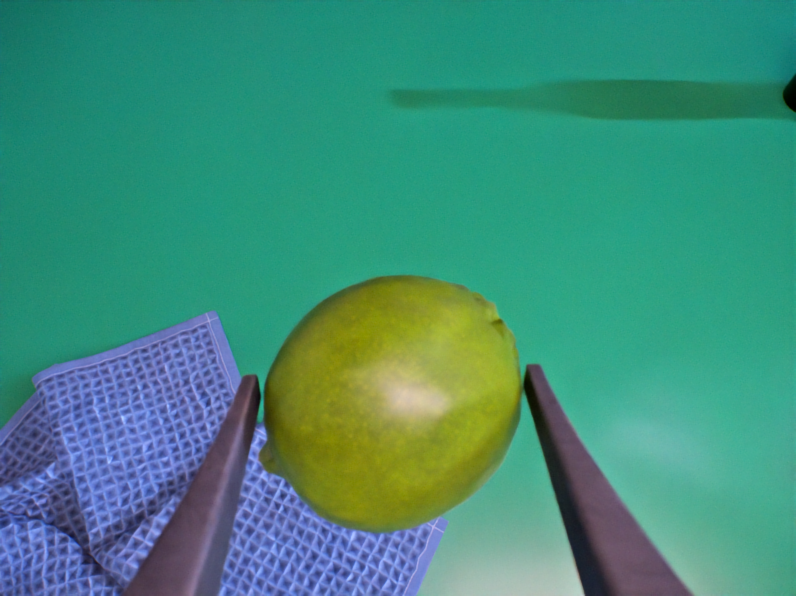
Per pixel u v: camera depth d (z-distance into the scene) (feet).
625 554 0.335
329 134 2.087
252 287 1.836
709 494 1.550
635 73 2.180
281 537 1.517
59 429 1.579
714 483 1.562
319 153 2.052
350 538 1.513
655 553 0.335
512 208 1.940
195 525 0.363
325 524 1.529
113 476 1.562
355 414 0.418
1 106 2.173
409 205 1.953
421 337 0.432
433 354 0.430
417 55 2.240
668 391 1.670
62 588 1.434
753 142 2.035
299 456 0.440
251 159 2.047
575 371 1.700
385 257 1.871
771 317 1.759
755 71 2.172
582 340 1.740
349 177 2.006
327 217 1.940
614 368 1.701
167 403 1.673
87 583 1.434
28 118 2.146
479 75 2.191
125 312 1.808
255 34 2.305
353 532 1.519
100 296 1.833
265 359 1.734
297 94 2.169
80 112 2.153
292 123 2.111
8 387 1.714
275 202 1.969
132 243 1.912
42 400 1.642
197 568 0.339
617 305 1.785
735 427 1.623
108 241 1.917
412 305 0.448
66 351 1.758
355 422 0.418
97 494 1.536
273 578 1.477
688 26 2.276
